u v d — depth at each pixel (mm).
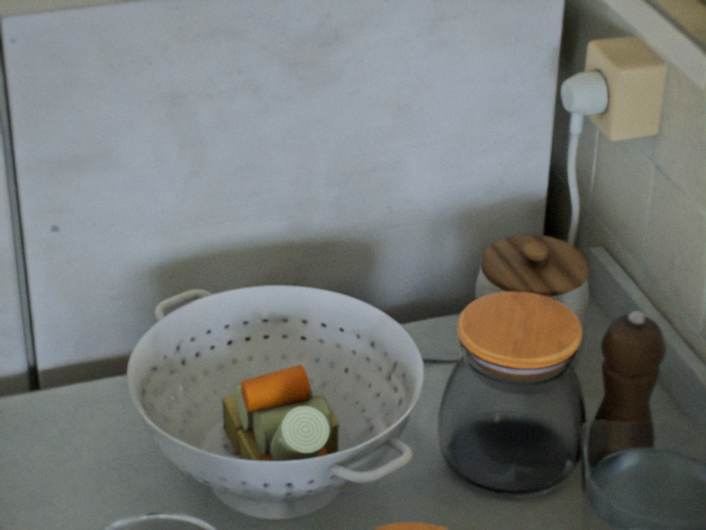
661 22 851
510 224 1634
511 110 1564
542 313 1368
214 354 1442
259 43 1442
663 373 1513
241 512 1367
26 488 1390
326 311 1444
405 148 1548
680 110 1437
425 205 1589
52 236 1476
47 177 1444
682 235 1470
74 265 1498
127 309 1541
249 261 1557
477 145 1572
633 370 1348
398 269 1618
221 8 1414
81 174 1453
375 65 1491
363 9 1458
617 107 1454
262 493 1284
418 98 1524
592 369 1539
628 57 1457
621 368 1351
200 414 1416
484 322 1356
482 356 1325
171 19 1404
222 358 1445
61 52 1387
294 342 1457
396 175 1560
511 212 1626
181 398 1410
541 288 1449
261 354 1455
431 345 1567
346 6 1451
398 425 1304
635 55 1461
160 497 1383
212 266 1547
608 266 1593
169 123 1455
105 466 1415
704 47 817
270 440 1321
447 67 1516
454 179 1584
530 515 1371
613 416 1385
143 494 1385
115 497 1382
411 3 1470
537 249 1473
